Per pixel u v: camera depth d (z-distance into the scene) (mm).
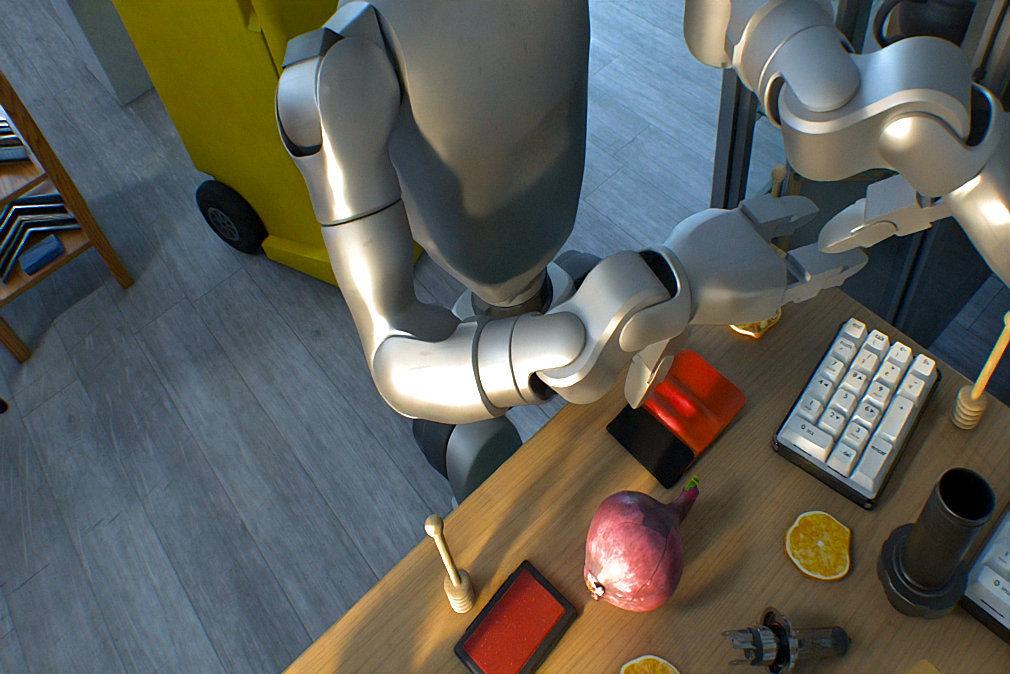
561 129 680
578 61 655
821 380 611
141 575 1620
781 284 552
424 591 591
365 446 1720
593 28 2478
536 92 624
